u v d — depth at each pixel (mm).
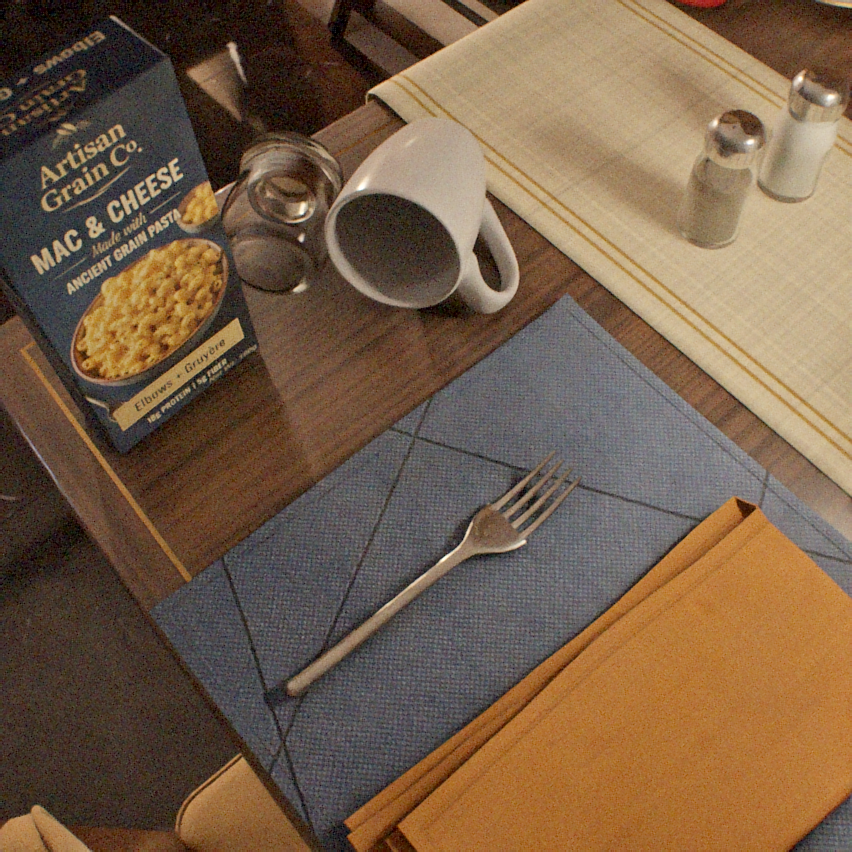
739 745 421
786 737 419
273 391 541
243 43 1852
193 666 458
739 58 674
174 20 1899
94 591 1276
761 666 438
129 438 516
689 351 545
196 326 497
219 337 519
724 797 410
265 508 503
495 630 464
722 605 451
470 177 533
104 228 406
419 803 408
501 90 662
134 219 415
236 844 671
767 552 462
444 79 665
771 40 686
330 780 430
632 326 557
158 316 468
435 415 525
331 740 439
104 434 515
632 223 596
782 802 403
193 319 491
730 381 534
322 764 433
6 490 1359
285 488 509
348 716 444
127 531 499
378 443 516
